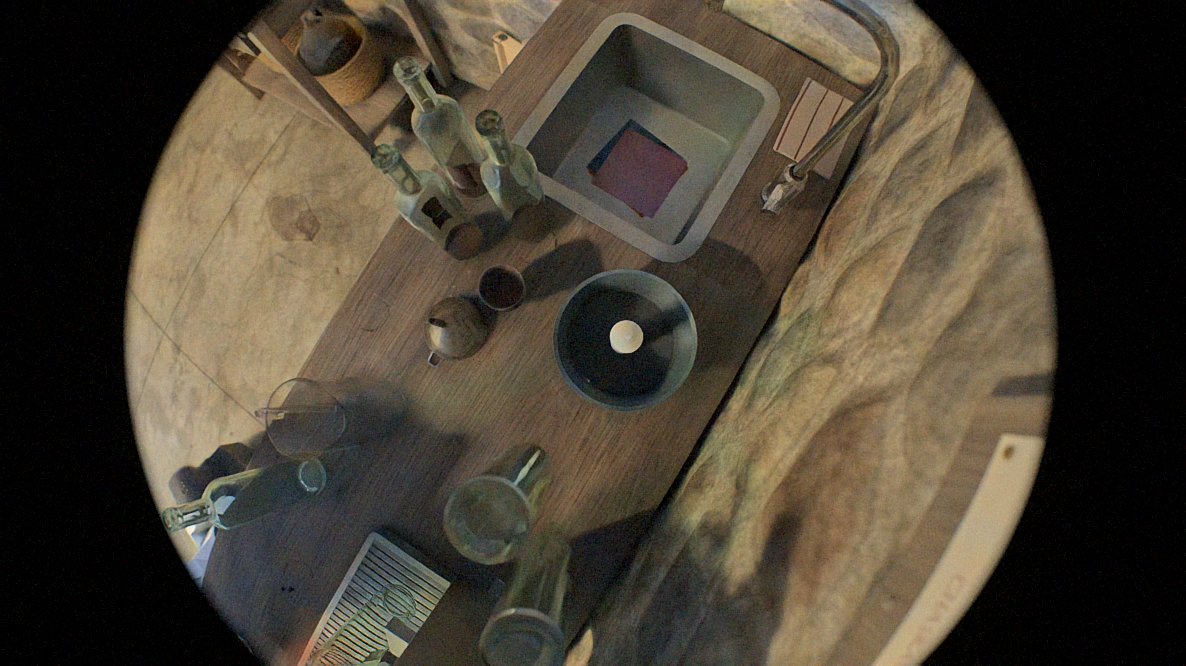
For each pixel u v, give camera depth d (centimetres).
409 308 70.4
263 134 167.1
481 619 57.8
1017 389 19.4
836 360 43.9
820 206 71.6
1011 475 15.7
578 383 63.3
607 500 66.9
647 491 66.9
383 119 148.8
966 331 25.9
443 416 68.5
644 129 92.0
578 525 66.5
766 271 70.5
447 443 68.0
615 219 71.5
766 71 74.6
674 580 46.5
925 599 16.5
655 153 91.3
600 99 90.4
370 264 71.3
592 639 62.1
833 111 73.3
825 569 27.1
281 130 167.0
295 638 64.4
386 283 70.9
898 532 24.0
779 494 37.8
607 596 66.3
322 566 65.9
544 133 76.2
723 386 68.6
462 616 56.1
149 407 154.7
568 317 65.7
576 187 90.9
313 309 158.3
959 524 17.3
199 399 154.9
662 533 58.8
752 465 46.5
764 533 37.0
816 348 51.0
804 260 72.4
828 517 29.5
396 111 151.2
